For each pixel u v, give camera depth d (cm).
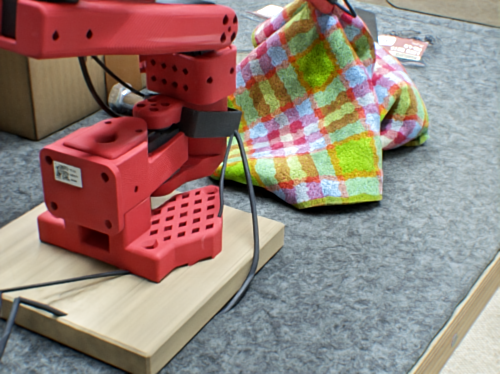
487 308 175.5
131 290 42.3
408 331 42.7
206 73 44.9
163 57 45.9
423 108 62.1
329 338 42.0
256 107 60.2
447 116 69.1
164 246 43.0
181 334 40.2
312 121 58.4
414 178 58.5
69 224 44.3
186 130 46.3
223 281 43.3
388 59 63.0
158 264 42.3
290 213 53.5
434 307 44.7
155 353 38.3
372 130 55.7
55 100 62.7
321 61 58.3
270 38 59.0
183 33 41.0
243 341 41.6
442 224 52.8
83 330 39.4
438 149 63.1
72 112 64.9
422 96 73.1
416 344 41.8
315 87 58.8
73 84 64.1
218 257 45.3
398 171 59.5
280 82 59.3
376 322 43.3
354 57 57.2
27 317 41.3
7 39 35.7
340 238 50.9
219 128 48.1
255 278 46.7
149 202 43.8
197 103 45.8
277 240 48.5
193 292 42.3
